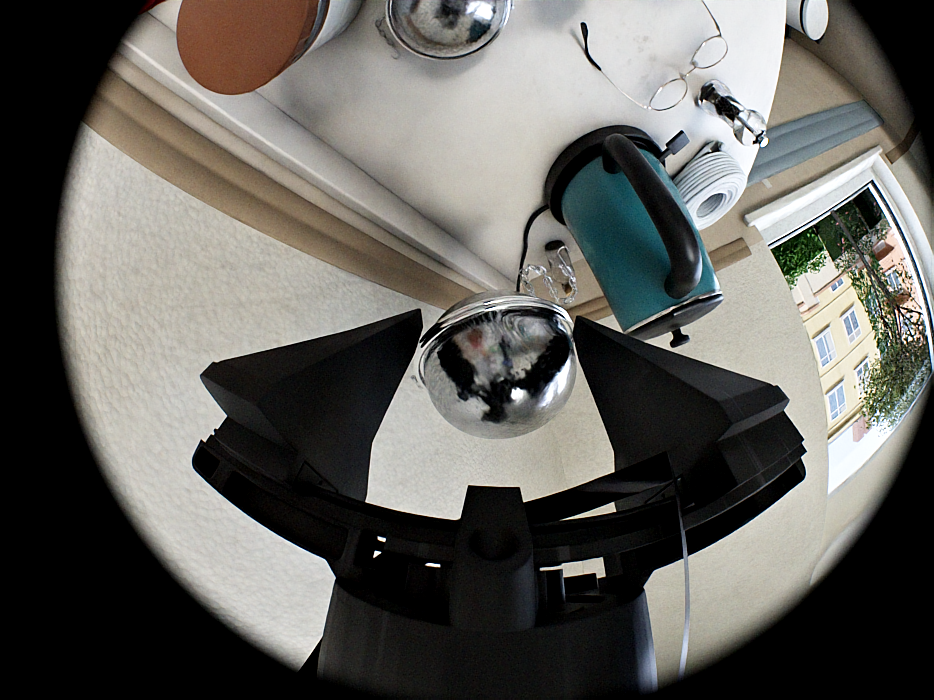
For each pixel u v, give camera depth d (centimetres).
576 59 17.7
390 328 7.9
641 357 6.0
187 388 5.9
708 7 10.2
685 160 30.5
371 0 10.2
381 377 7.4
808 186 32.4
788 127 37.4
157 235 5.8
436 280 32.5
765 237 45.0
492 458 28.2
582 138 25.7
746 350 36.5
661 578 22.3
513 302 9.9
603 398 7.8
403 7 8.7
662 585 20.9
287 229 15.5
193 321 7.6
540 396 8.8
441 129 22.7
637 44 15.8
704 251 19.9
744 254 41.9
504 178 30.3
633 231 21.8
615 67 18.3
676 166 31.6
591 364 8.8
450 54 12.6
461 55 14.1
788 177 38.1
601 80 19.7
